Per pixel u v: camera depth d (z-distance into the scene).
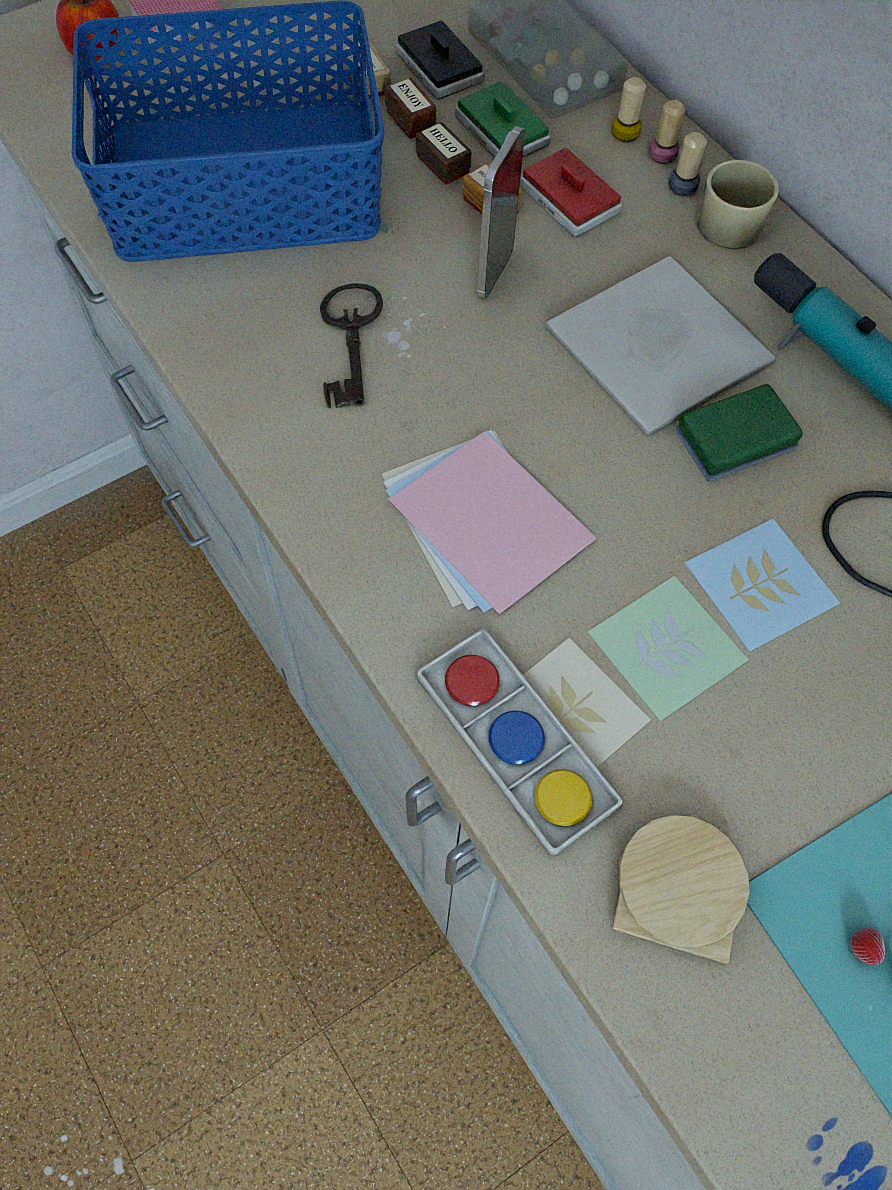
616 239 1.013
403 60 1.128
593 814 0.749
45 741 1.706
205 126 1.066
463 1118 1.466
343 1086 1.482
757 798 0.761
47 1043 1.500
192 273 0.983
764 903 0.725
